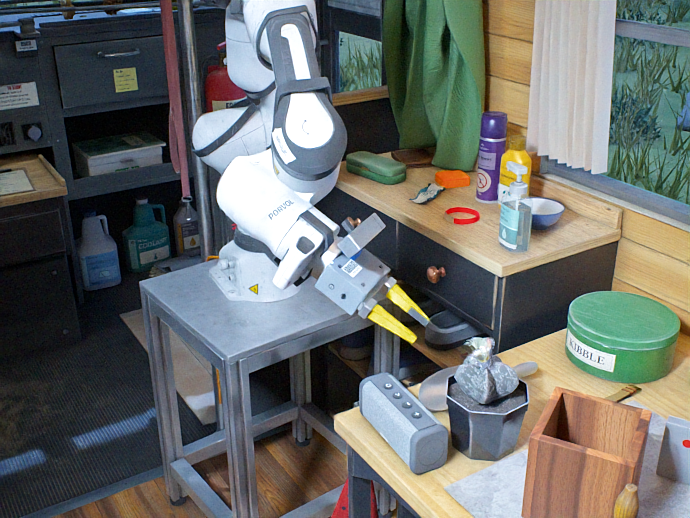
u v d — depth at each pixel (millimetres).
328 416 2066
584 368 1405
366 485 1375
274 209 1095
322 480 2051
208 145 1490
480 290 1532
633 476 979
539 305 1548
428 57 1781
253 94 1480
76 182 2767
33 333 2601
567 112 1589
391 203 1734
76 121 2960
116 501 1988
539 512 1063
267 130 1513
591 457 992
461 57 1794
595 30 1495
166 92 2810
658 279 1551
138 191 3187
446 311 1802
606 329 1375
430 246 1641
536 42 1616
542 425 1045
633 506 901
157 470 2090
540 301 1545
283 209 1097
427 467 1164
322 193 1152
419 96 1891
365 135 2089
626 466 973
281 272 1058
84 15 2737
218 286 1709
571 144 1620
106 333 2740
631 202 1589
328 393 2235
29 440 2211
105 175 2813
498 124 1655
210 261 1824
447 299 1633
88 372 2520
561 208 1591
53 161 2924
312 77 1078
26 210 2412
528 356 1456
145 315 1756
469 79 1823
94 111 2713
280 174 1111
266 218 1095
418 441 1135
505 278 1467
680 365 1425
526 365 1362
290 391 2225
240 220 1113
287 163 1047
